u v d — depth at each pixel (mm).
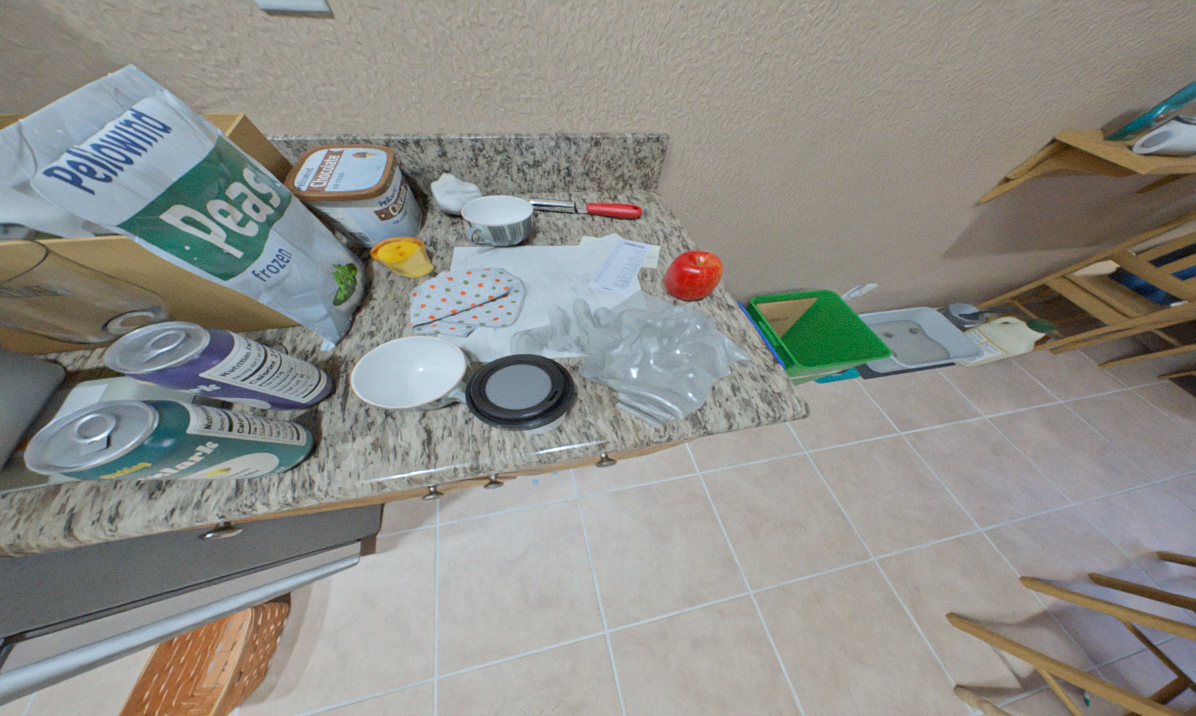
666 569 967
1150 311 1165
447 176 460
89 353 322
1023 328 1300
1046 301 1834
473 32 359
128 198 187
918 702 836
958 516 1116
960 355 1447
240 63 350
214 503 254
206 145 229
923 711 827
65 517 242
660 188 610
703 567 977
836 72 468
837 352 1134
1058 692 744
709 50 415
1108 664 909
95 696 746
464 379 281
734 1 373
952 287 1393
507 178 517
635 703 800
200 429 196
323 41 345
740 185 638
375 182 371
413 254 397
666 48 404
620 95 446
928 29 436
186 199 215
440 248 452
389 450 287
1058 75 534
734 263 904
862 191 717
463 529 991
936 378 1464
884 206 781
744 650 872
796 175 639
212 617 515
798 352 1304
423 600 887
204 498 256
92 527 240
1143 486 1229
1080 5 441
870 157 629
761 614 921
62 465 164
